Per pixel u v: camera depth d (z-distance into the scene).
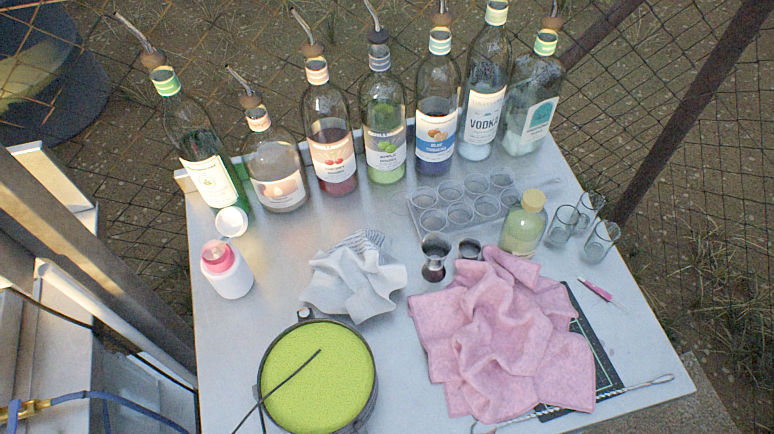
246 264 0.791
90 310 0.767
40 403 0.722
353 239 0.847
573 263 0.833
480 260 0.837
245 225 0.763
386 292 0.771
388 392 0.733
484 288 0.753
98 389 0.790
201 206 0.909
